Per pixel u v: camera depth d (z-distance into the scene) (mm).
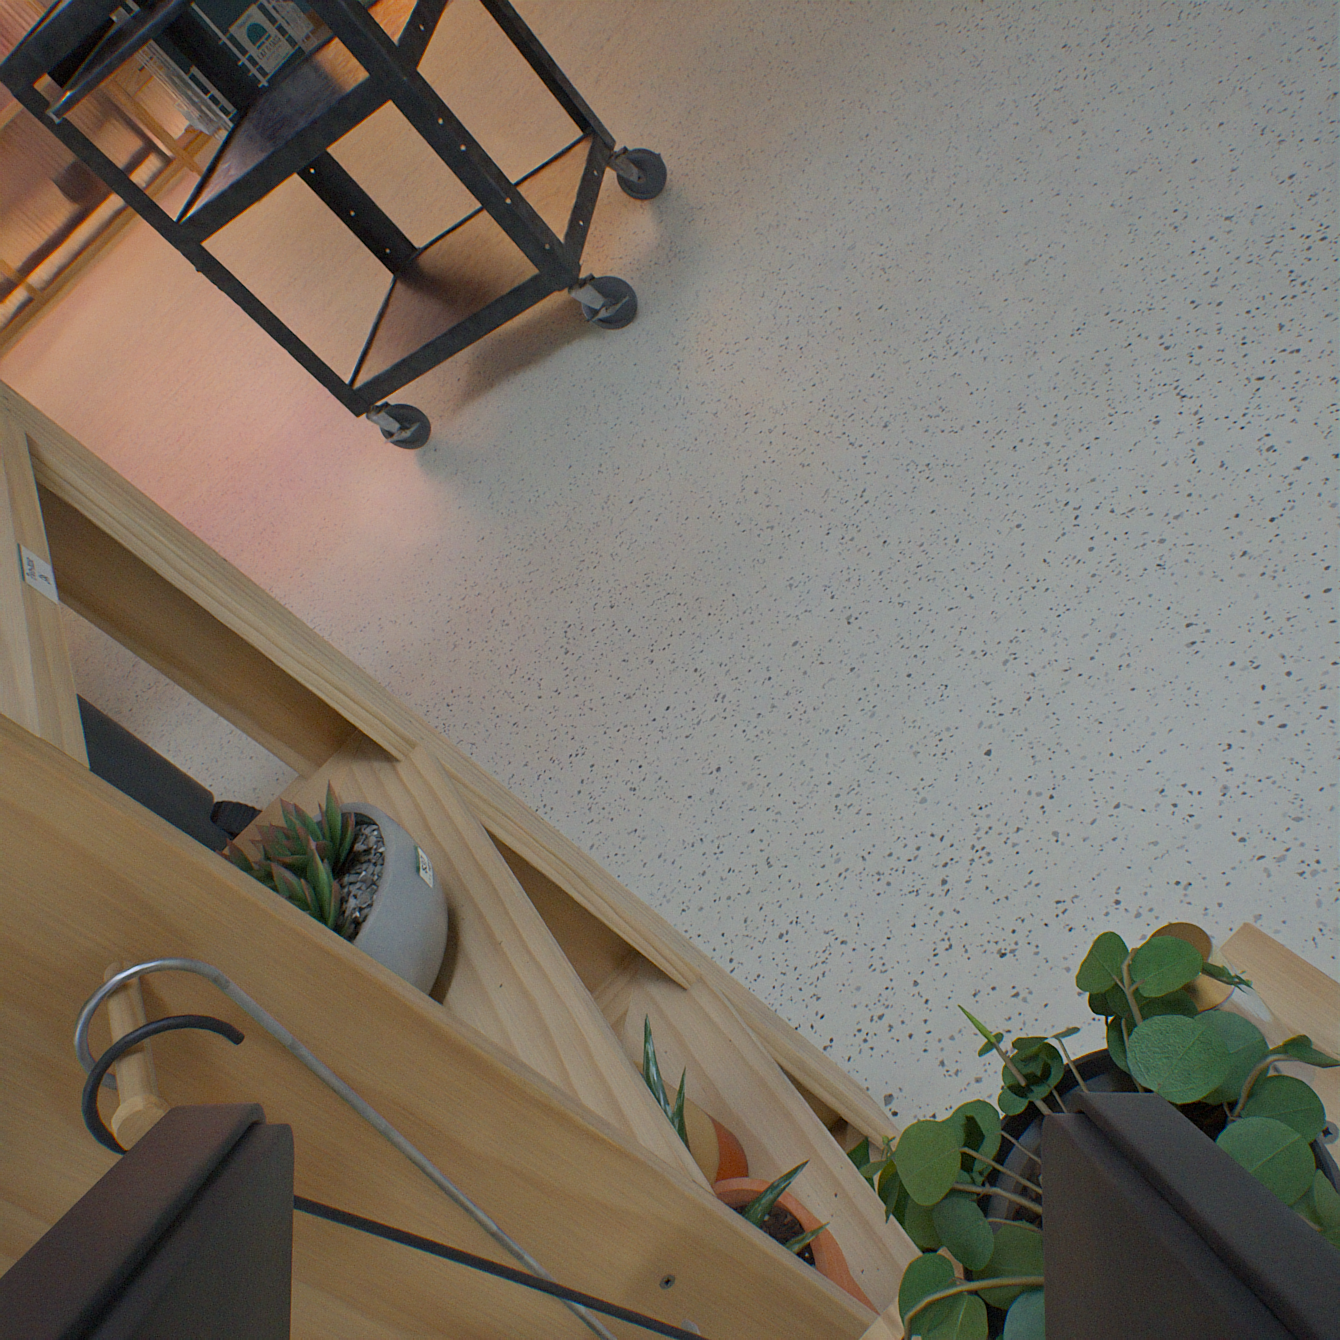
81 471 913
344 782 1095
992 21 2913
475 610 2754
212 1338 81
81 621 4198
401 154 5269
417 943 816
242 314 5278
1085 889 1512
